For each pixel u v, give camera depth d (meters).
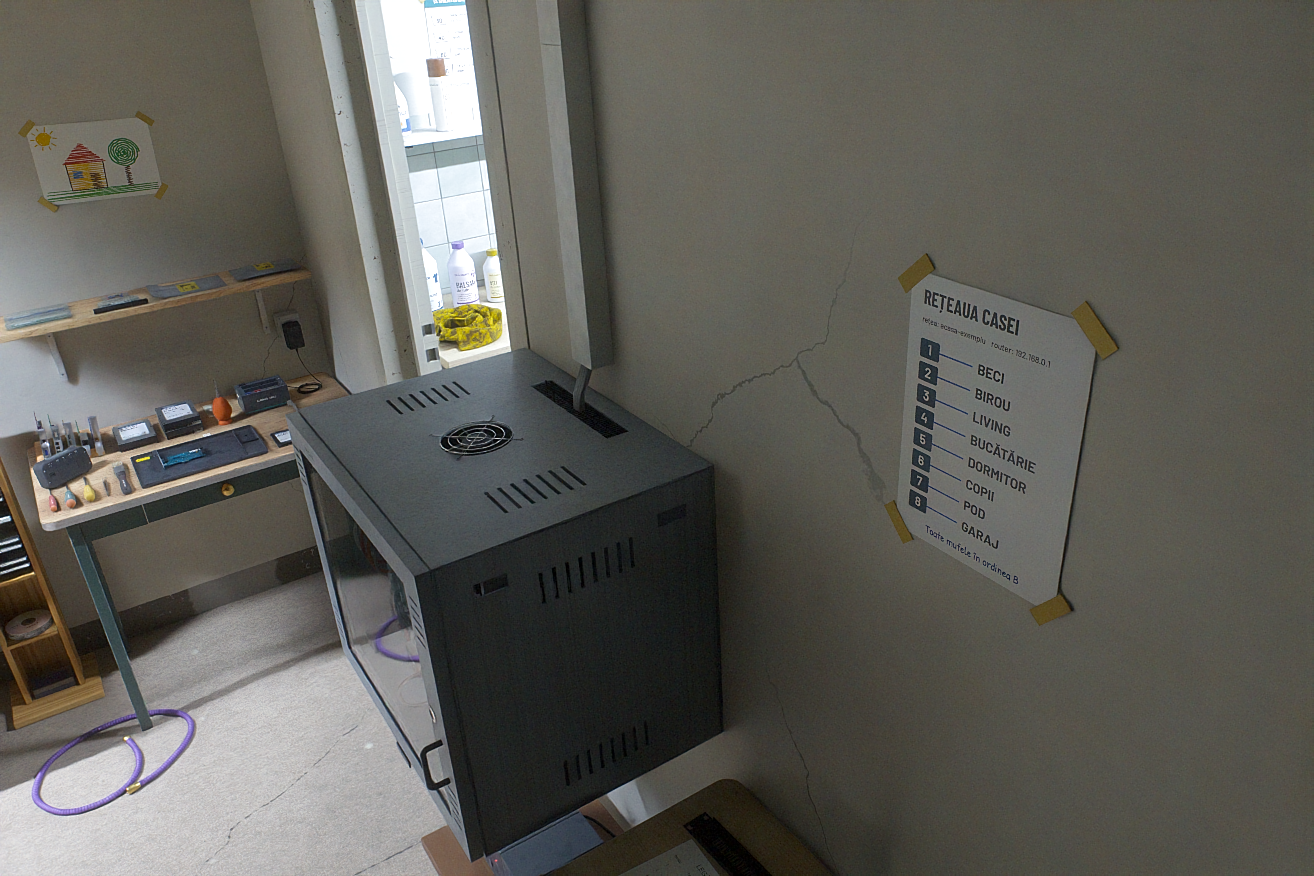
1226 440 0.773
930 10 0.890
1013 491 0.968
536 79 1.547
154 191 2.896
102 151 2.791
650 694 1.528
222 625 3.352
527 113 1.606
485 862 2.060
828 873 1.470
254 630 3.317
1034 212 0.860
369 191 2.590
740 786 1.628
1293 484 0.739
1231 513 0.787
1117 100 0.768
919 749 1.219
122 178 2.840
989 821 1.147
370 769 2.725
